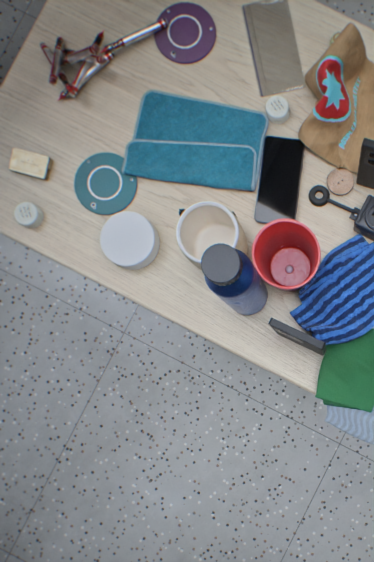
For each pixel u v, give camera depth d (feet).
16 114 2.767
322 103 2.522
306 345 2.509
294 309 2.646
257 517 5.775
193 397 5.824
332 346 2.674
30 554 5.757
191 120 2.760
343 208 2.731
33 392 5.824
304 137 2.667
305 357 2.720
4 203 2.749
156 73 2.776
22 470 5.791
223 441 5.806
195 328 2.725
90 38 2.783
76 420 5.813
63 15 2.788
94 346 5.844
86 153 2.760
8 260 5.880
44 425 5.810
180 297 2.731
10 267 5.877
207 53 2.772
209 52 2.778
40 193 2.751
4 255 5.882
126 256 2.651
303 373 2.717
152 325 5.854
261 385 5.830
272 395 5.826
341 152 2.748
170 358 5.840
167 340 5.847
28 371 5.833
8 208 2.748
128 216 2.658
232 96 2.772
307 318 2.646
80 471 5.792
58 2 2.790
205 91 2.773
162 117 2.760
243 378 5.832
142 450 5.801
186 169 2.738
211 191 2.753
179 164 2.743
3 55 5.968
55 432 5.808
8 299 5.863
